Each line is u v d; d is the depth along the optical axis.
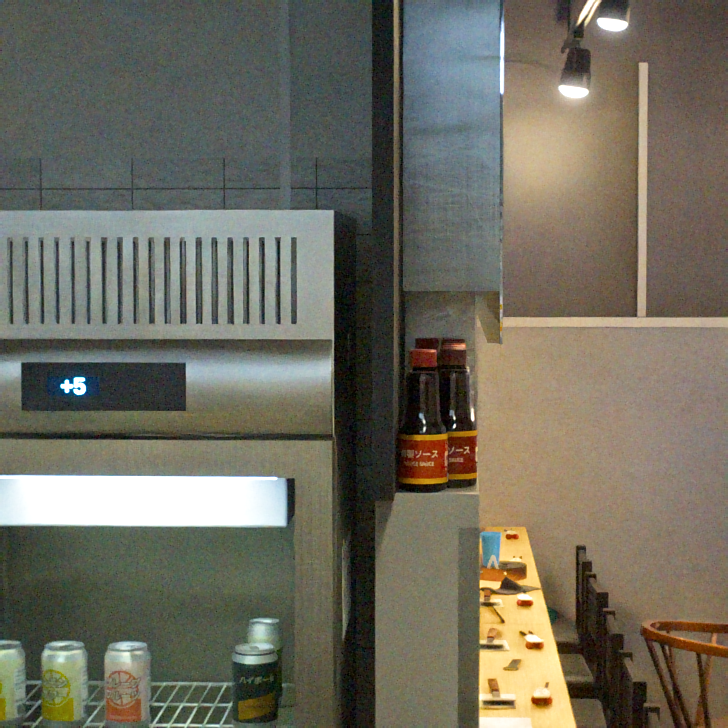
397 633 2.670
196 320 2.510
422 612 2.666
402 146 2.945
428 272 2.939
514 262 6.835
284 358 2.434
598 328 6.694
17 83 3.003
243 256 2.515
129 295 2.452
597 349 6.698
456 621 2.665
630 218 6.805
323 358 2.432
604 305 6.828
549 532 6.744
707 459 6.702
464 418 2.712
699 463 6.704
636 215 6.804
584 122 6.794
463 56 2.917
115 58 2.993
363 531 3.017
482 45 2.915
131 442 2.457
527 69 6.793
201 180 2.997
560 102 6.794
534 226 6.824
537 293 6.837
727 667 6.740
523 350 6.712
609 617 5.365
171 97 2.992
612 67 6.778
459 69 2.919
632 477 6.718
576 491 6.731
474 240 2.933
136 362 2.442
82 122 3.001
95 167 3.005
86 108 3.000
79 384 2.446
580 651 6.303
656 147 6.786
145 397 2.444
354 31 2.972
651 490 6.718
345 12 2.971
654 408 6.700
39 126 3.005
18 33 2.998
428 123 2.926
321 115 2.982
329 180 2.987
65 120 3.003
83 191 3.008
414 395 2.658
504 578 5.424
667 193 6.794
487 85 2.918
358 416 3.007
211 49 2.985
